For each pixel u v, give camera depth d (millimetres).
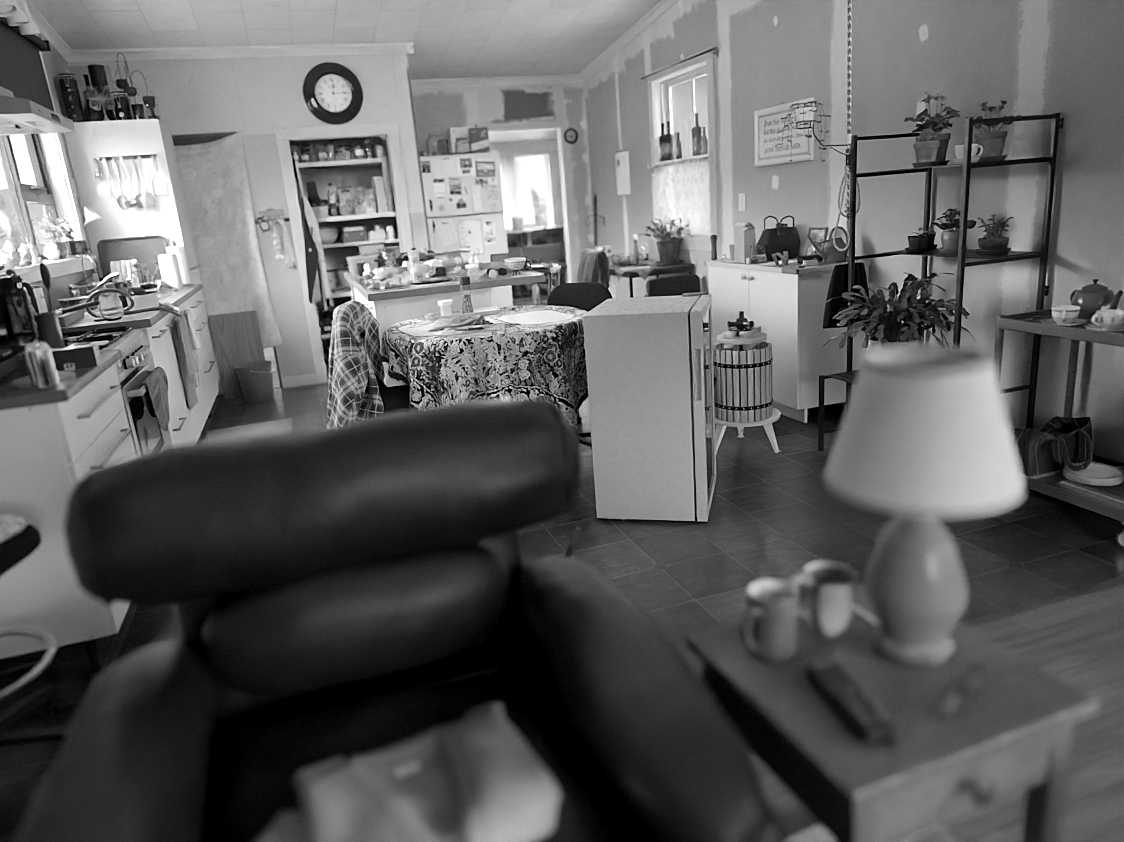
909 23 3703
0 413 2119
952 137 3573
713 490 3412
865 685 1167
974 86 3419
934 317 3261
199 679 1309
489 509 1457
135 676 1257
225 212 5986
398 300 4072
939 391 1051
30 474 2176
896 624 1195
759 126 4961
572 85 7591
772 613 1214
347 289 6774
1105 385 3070
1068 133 3049
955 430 1049
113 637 2638
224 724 1479
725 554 2865
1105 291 2840
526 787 1045
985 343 3582
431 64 6678
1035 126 3176
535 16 5818
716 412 3942
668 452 3085
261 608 1372
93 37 5229
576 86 7605
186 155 5820
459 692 1392
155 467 1316
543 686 1493
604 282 6082
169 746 1096
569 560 1582
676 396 3012
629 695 1109
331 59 5971
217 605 1462
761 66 4856
